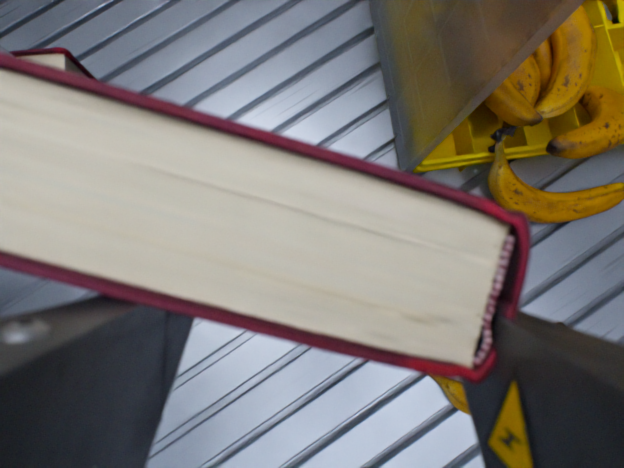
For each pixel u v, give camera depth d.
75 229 0.082
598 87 0.434
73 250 0.082
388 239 0.085
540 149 0.424
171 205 0.082
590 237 0.449
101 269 0.083
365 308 0.086
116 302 0.080
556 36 0.394
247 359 0.441
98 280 0.080
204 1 0.523
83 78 0.076
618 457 0.050
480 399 0.091
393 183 0.085
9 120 0.079
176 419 0.433
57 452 0.055
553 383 0.064
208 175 0.082
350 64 0.499
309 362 0.438
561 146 0.372
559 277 0.455
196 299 0.084
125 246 0.082
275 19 0.515
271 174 0.082
